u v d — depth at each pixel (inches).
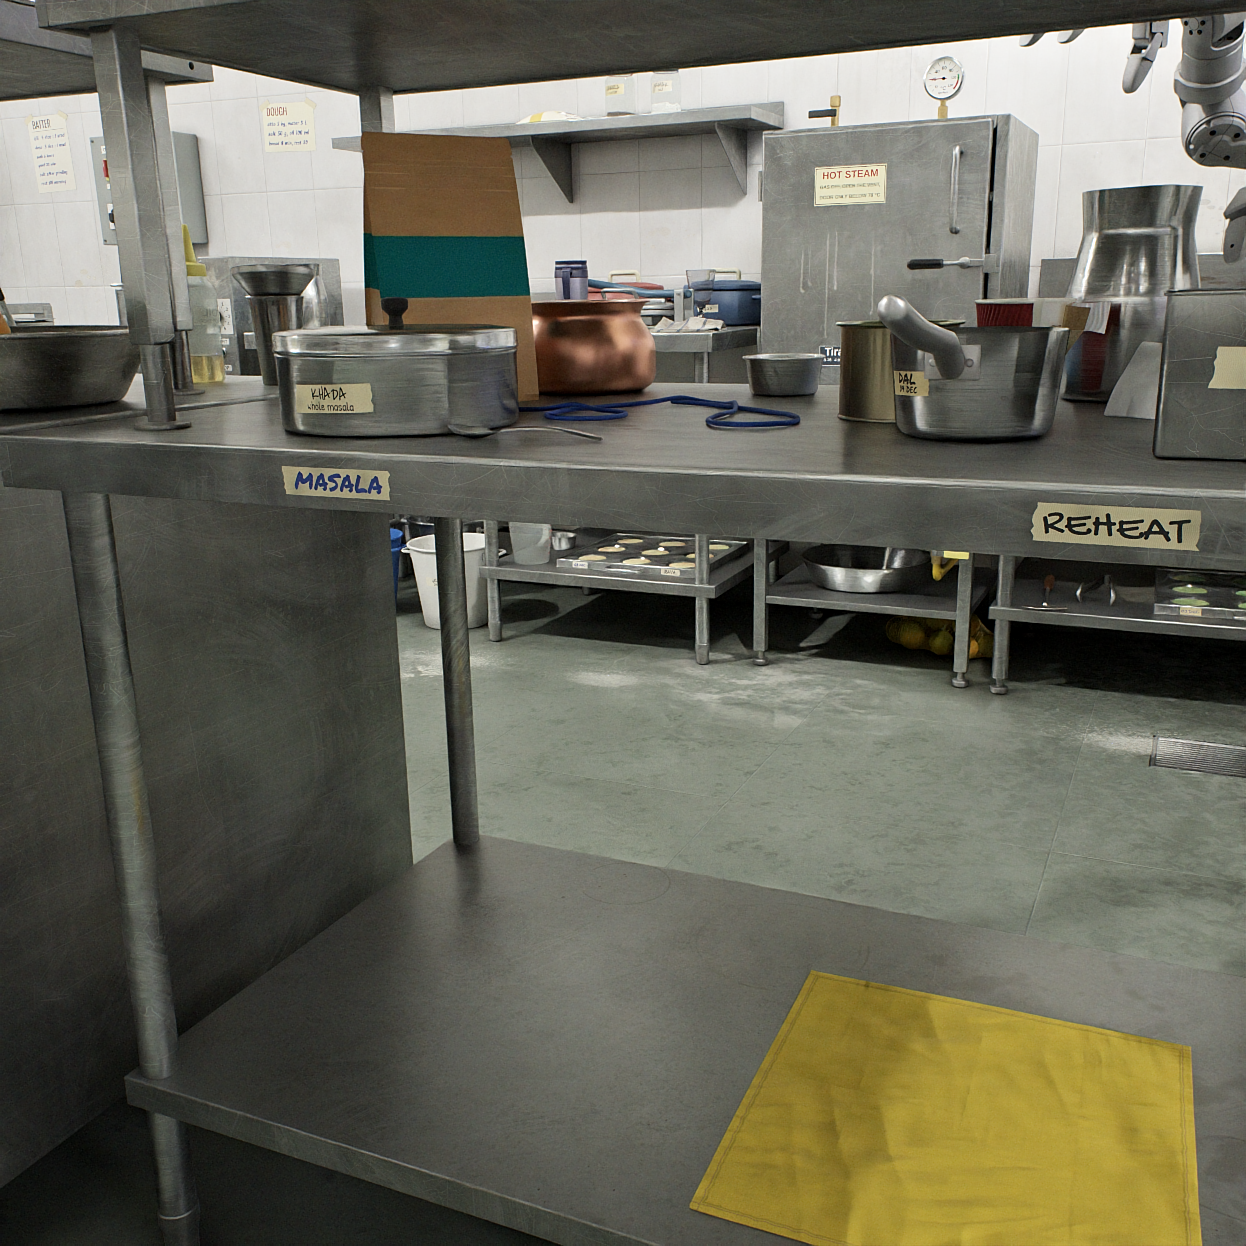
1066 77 126.96
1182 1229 40.74
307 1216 54.18
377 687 68.22
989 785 98.43
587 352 52.79
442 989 55.20
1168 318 31.32
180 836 55.71
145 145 41.65
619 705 118.72
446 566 65.22
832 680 124.98
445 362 39.76
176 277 56.86
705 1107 47.00
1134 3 39.95
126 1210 54.84
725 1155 44.37
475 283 50.41
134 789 46.43
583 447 36.81
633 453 35.29
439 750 108.05
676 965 56.75
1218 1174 43.22
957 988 54.55
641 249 149.91
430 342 39.34
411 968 56.95
